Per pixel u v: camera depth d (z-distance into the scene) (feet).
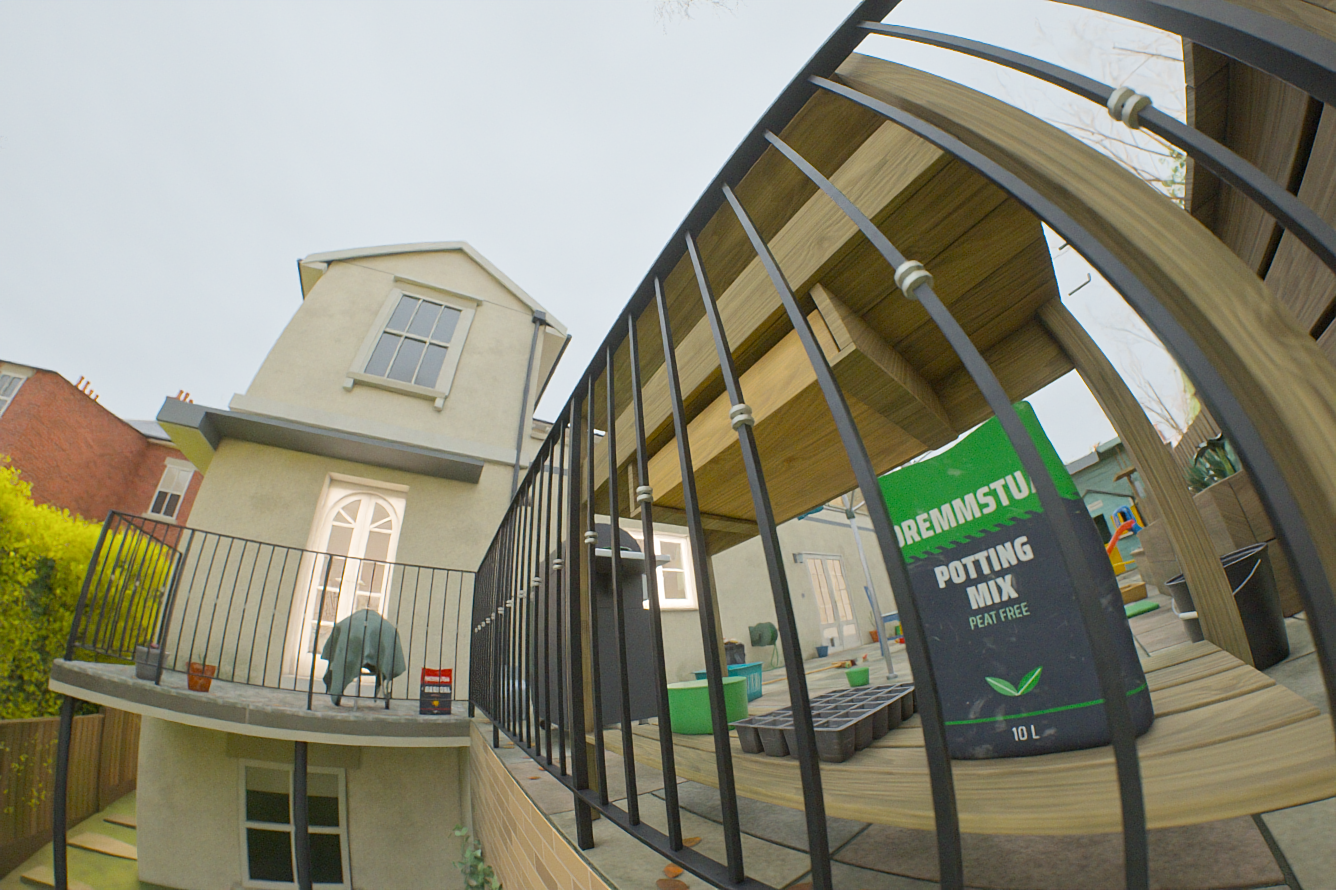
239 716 4.491
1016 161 0.669
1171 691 0.585
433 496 12.780
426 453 11.749
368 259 15.037
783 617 1.046
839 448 2.137
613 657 5.629
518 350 18.055
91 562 3.348
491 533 13.471
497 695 4.973
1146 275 0.446
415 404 13.794
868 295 1.590
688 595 17.578
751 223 1.522
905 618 0.742
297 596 8.946
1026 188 0.547
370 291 14.474
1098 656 0.394
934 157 0.969
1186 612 1.382
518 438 15.614
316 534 10.275
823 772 1.205
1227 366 0.304
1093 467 15.692
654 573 1.754
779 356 1.770
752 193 1.994
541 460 4.278
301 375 11.296
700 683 2.591
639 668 5.772
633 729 2.655
